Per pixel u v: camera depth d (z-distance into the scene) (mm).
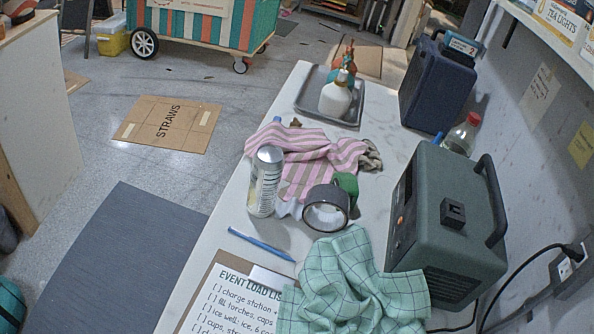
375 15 4086
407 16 3500
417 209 559
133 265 1290
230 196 715
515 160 705
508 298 570
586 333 309
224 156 1864
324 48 3214
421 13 3602
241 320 526
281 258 635
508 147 754
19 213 1101
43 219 1303
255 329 520
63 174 1407
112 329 1070
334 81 931
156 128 1909
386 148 948
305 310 535
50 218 1321
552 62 580
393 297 582
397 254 577
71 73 2182
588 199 407
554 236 484
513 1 602
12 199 1038
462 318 601
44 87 1084
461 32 1035
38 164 1188
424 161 631
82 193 1474
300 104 1011
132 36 2325
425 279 522
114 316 1110
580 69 283
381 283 601
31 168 1142
